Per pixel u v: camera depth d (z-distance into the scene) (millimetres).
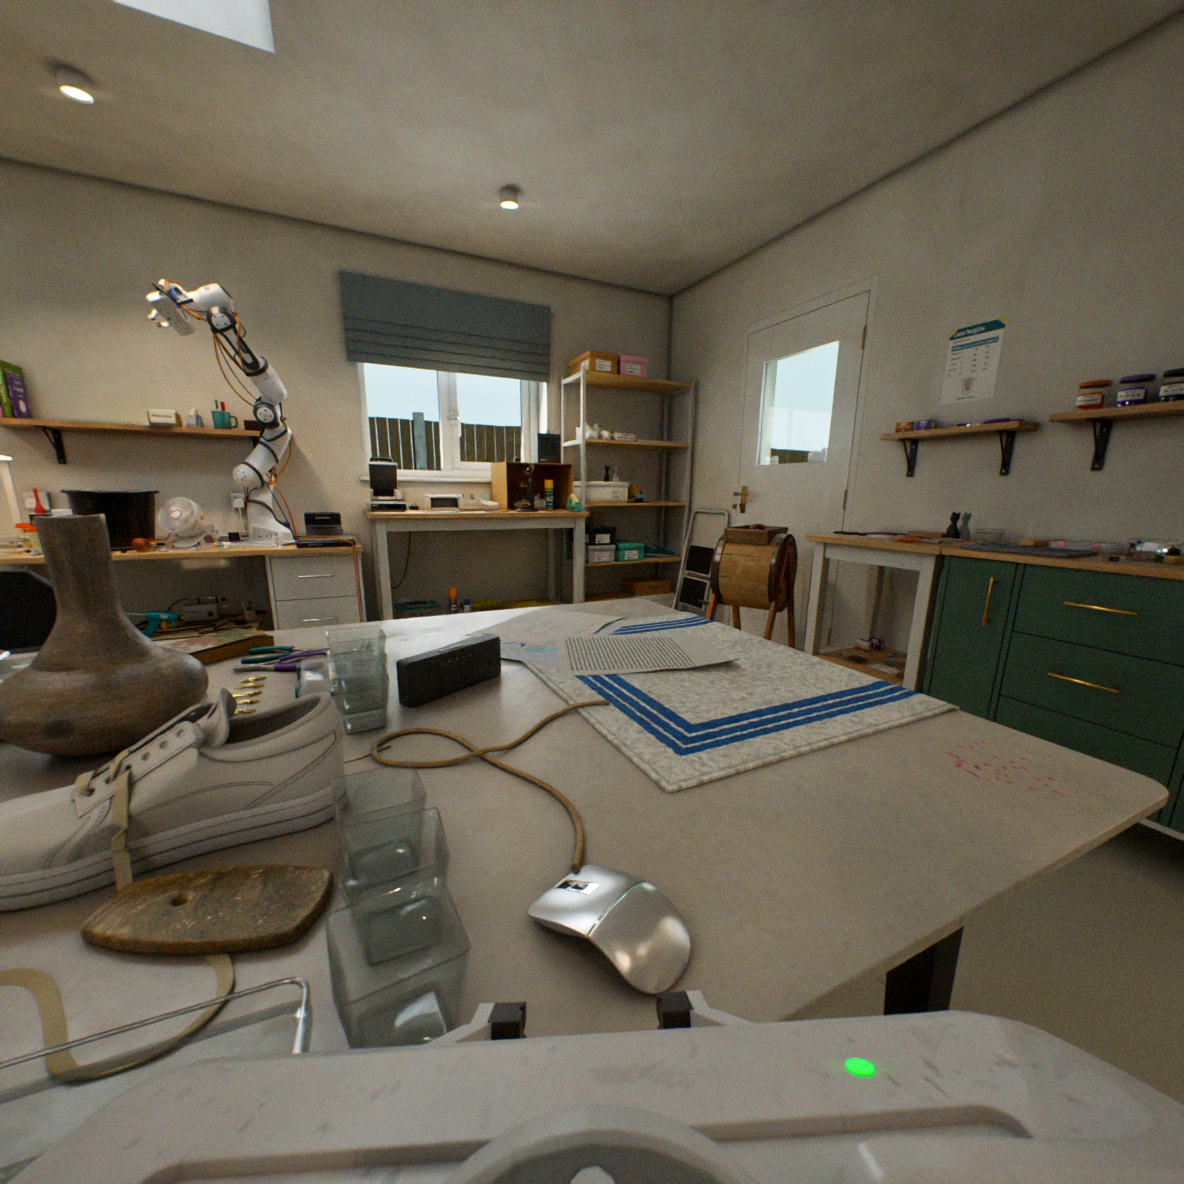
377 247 3037
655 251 3177
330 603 2691
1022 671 1651
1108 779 512
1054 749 572
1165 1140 71
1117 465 1794
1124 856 1540
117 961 304
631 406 3958
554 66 1800
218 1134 94
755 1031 121
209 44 1727
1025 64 1769
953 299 2204
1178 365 1645
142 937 307
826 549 2317
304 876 357
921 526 2412
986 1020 119
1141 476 1743
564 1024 271
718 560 2711
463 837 416
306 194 2604
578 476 3885
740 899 356
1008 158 1988
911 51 1722
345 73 1841
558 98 1947
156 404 2749
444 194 2590
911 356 2381
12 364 2423
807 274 2836
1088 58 1741
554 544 3794
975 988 1122
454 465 3643
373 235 3016
